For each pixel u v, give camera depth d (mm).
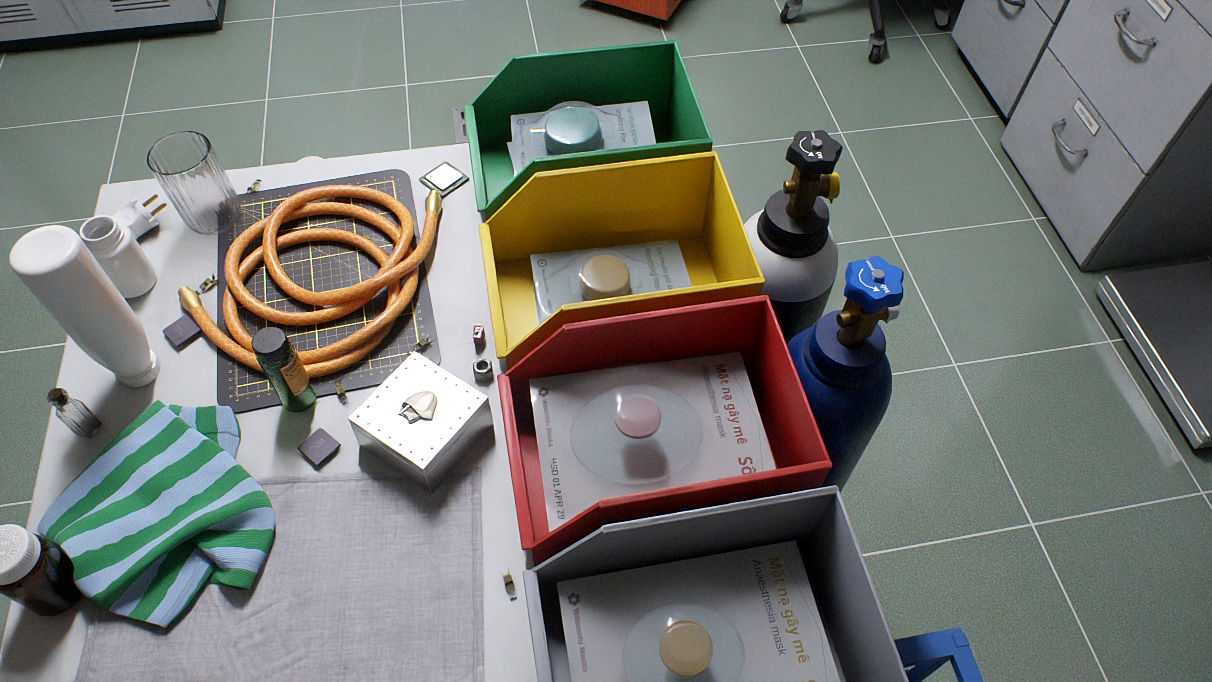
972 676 1218
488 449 805
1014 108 2344
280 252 935
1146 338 1917
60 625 702
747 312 768
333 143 2339
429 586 728
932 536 1720
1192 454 1838
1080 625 1622
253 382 839
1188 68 1696
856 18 2719
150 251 936
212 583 725
